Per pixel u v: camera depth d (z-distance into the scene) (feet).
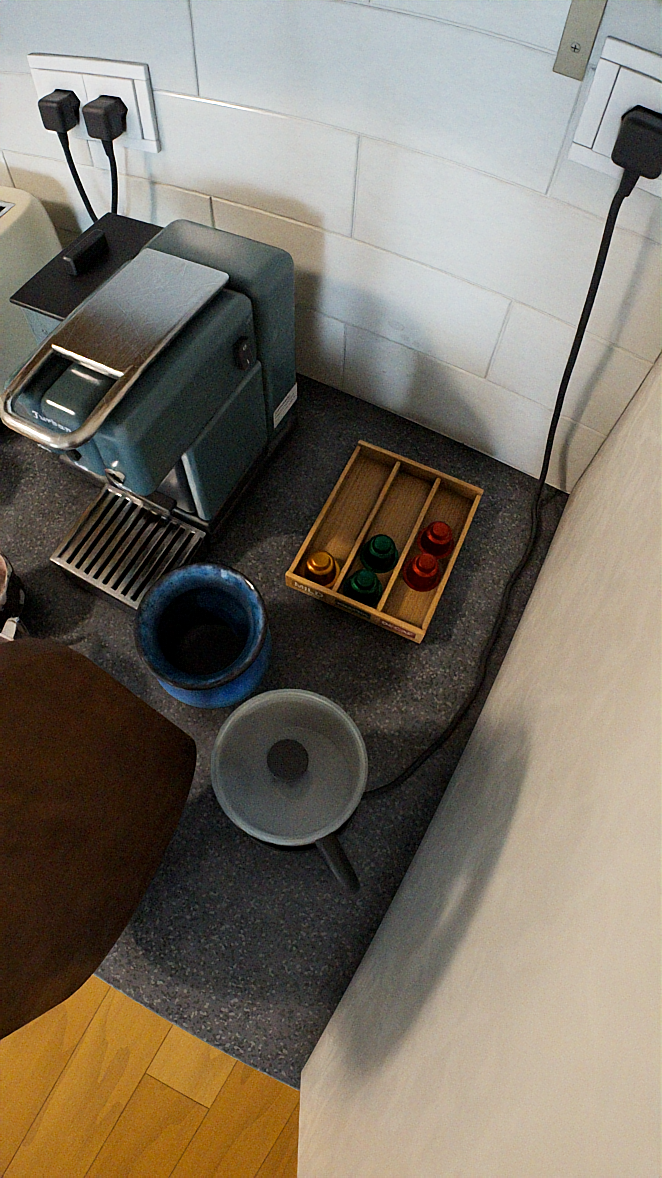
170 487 1.749
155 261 1.406
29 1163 3.233
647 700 0.655
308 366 2.248
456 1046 0.623
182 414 1.386
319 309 1.969
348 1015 1.275
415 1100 0.628
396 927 1.341
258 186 1.631
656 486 1.023
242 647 1.838
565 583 1.477
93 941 1.246
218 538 2.010
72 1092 3.509
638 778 0.579
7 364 2.028
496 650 1.901
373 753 1.758
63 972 1.112
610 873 0.528
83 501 2.044
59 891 0.950
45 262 1.968
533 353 1.712
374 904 1.587
